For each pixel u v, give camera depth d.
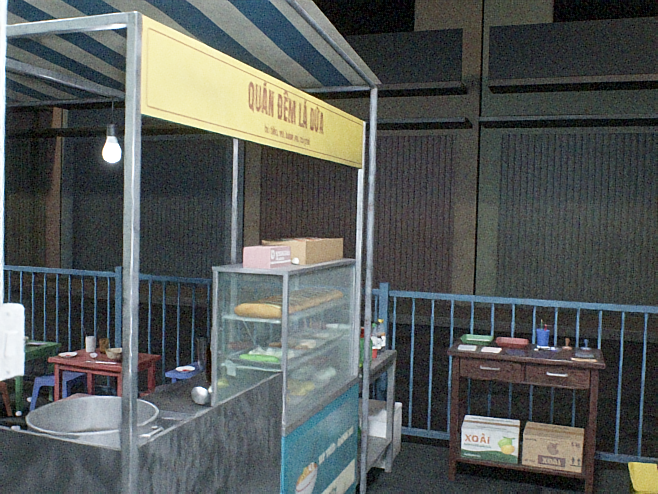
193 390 2.555
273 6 2.414
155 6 2.469
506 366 3.784
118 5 2.464
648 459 3.975
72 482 1.550
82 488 1.541
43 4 2.474
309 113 2.434
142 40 1.474
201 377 2.997
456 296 4.345
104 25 1.480
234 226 3.309
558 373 3.688
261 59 2.973
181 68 1.632
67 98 3.853
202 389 2.545
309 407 2.575
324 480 2.730
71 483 1.551
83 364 4.693
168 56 1.577
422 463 4.177
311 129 2.459
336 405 2.840
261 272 2.374
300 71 3.126
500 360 3.795
